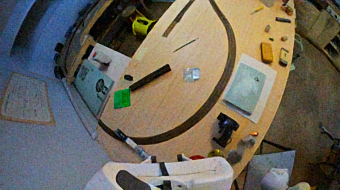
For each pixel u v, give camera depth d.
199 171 0.154
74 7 1.351
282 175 0.429
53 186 0.258
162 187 0.092
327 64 0.805
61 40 1.531
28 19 0.664
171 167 0.173
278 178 0.417
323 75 0.869
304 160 0.877
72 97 0.973
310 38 0.925
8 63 0.388
